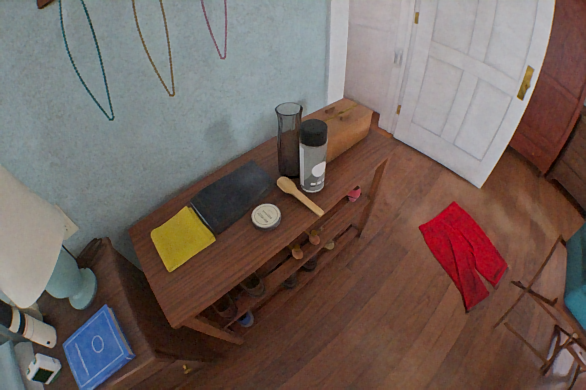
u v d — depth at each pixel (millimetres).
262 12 507
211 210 582
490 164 1232
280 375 798
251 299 723
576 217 1085
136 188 565
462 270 1022
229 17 461
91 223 494
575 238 450
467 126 1241
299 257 789
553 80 859
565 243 534
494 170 1541
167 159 595
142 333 357
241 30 509
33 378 150
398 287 1027
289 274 779
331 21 654
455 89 1163
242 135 747
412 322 903
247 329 878
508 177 1482
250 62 596
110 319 342
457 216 1260
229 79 587
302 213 581
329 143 633
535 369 496
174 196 684
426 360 767
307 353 861
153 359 325
